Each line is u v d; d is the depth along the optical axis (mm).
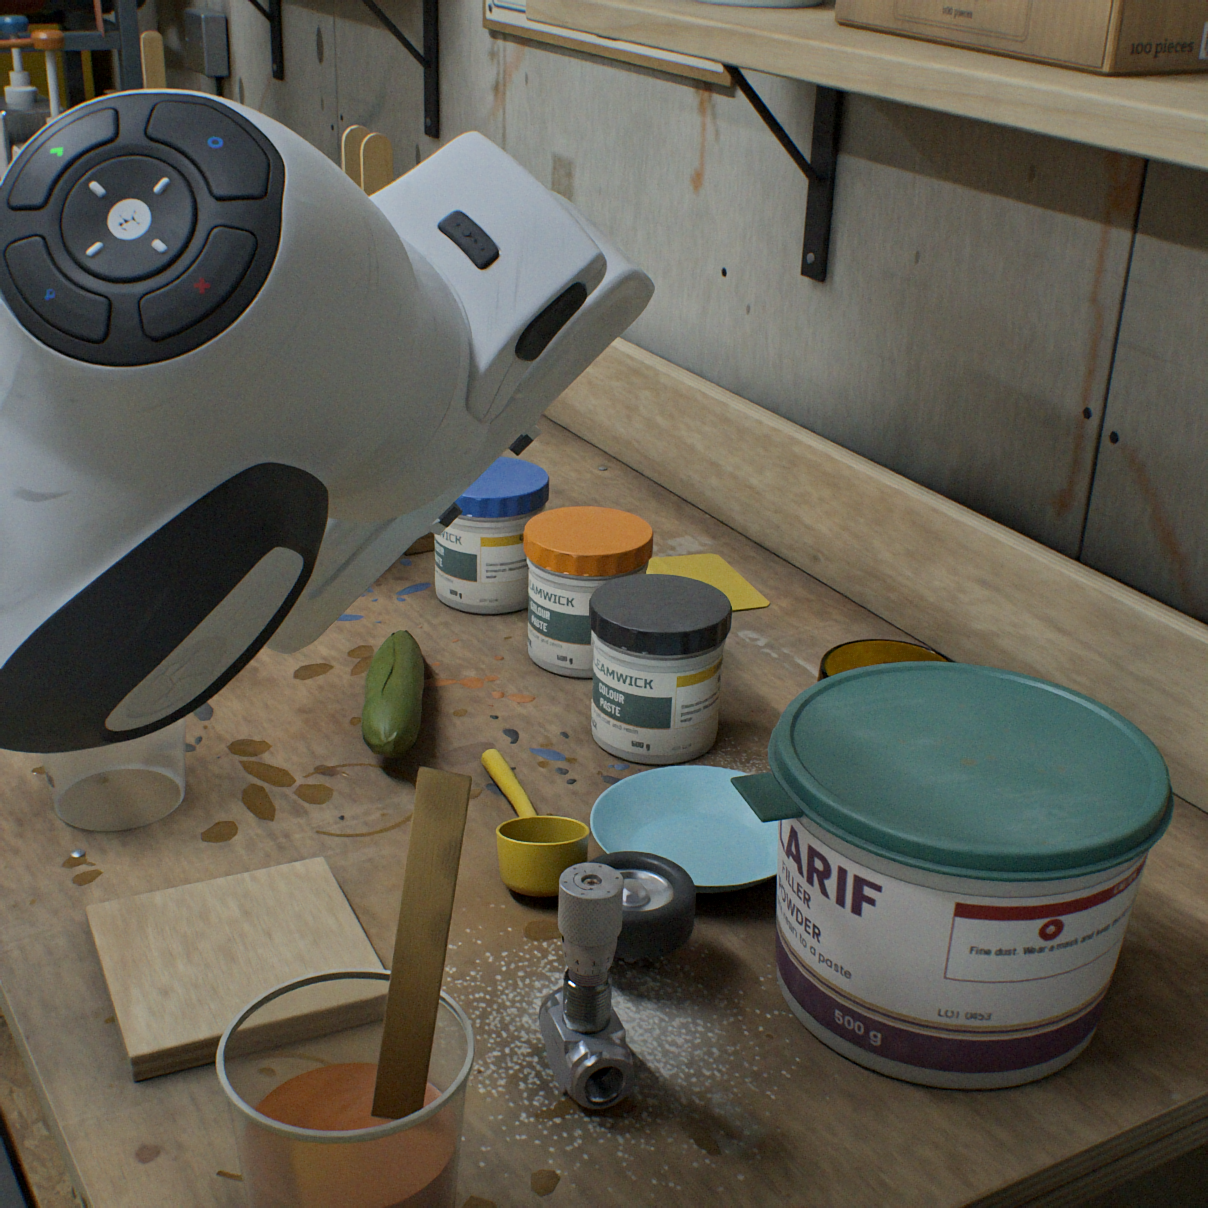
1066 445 1055
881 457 1216
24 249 382
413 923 596
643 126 1403
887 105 1137
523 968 803
